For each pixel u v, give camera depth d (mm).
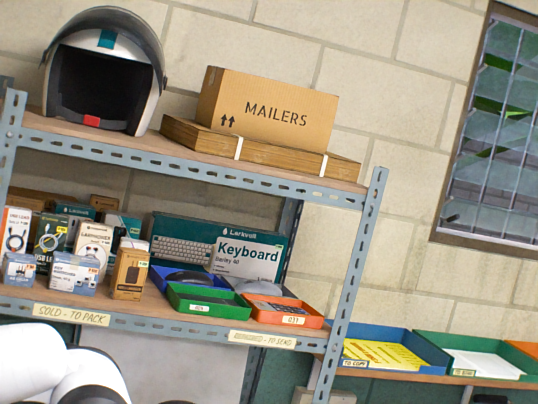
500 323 2499
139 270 1675
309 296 2249
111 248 1834
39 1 1855
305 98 1784
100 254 1745
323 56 2124
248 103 1753
